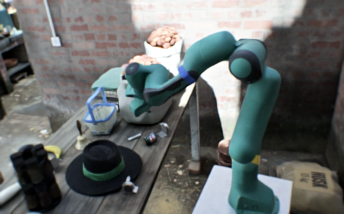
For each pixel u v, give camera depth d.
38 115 4.135
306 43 2.505
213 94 2.933
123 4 2.738
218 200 1.349
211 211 1.297
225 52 1.033
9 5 9.555
